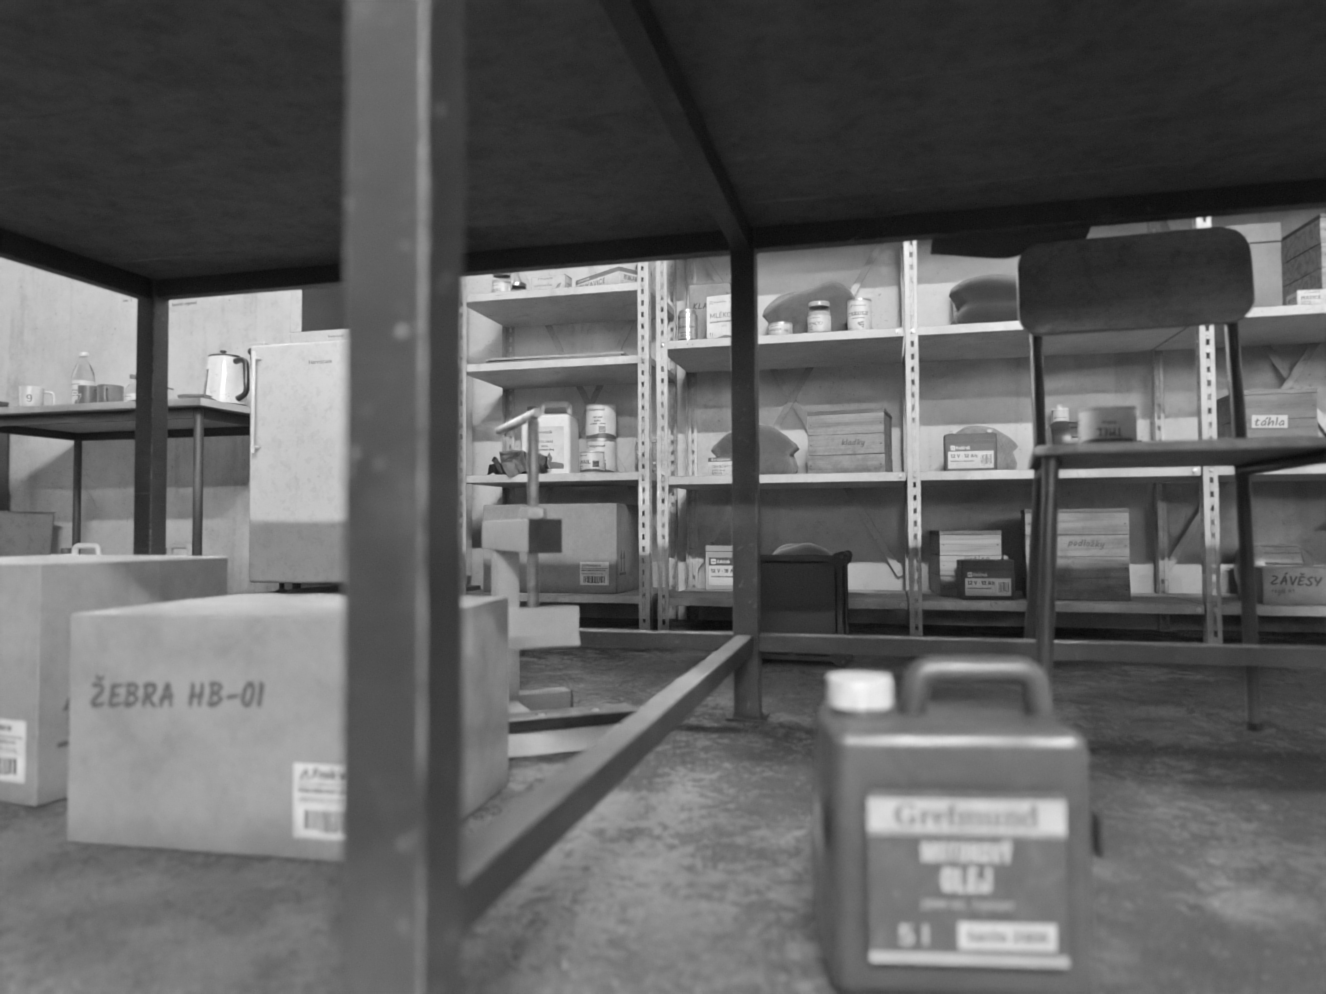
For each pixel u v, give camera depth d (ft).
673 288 10.991
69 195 4.779
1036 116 3.915
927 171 4.517
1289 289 9.082
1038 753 2.119
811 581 7.249
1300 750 4.472
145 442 6.332
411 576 1.444
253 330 12.572
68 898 2.758
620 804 3.662
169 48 3.323
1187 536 9.530
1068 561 8.723
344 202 4.903
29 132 4.019
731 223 4.836
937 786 2.128
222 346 12.689
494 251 5.749
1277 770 4.113
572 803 2.179
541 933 2.503
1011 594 8.729
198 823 3.138
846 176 4.576
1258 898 2.711
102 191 4.725
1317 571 8.027
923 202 4.951
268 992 2.193
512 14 3.115
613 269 9.953
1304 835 3.255
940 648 5.006
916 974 2.118
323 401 9.861
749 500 5.270
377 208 1.481
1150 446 3.854
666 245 5.471
